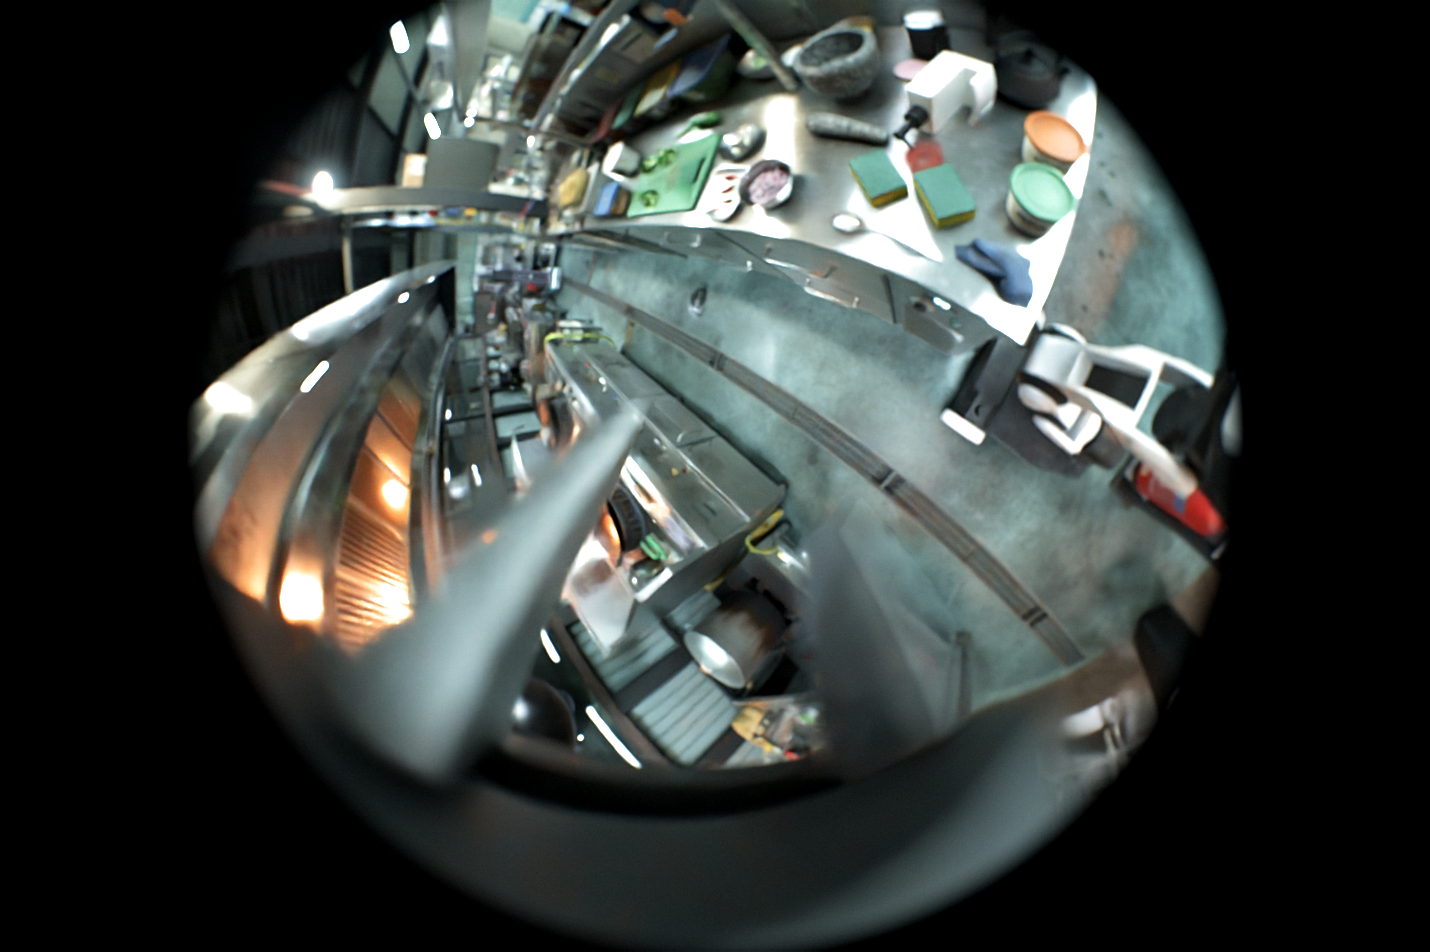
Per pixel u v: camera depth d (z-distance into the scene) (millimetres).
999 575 701
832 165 287
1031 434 507
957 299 249
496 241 4153
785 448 1467
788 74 191
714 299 1559
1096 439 255
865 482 1176
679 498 1083
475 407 5496
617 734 1858
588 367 1800
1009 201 119
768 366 1422
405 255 2376
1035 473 579
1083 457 332
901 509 1060
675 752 868
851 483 1230
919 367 890
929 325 542
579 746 1553
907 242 263
